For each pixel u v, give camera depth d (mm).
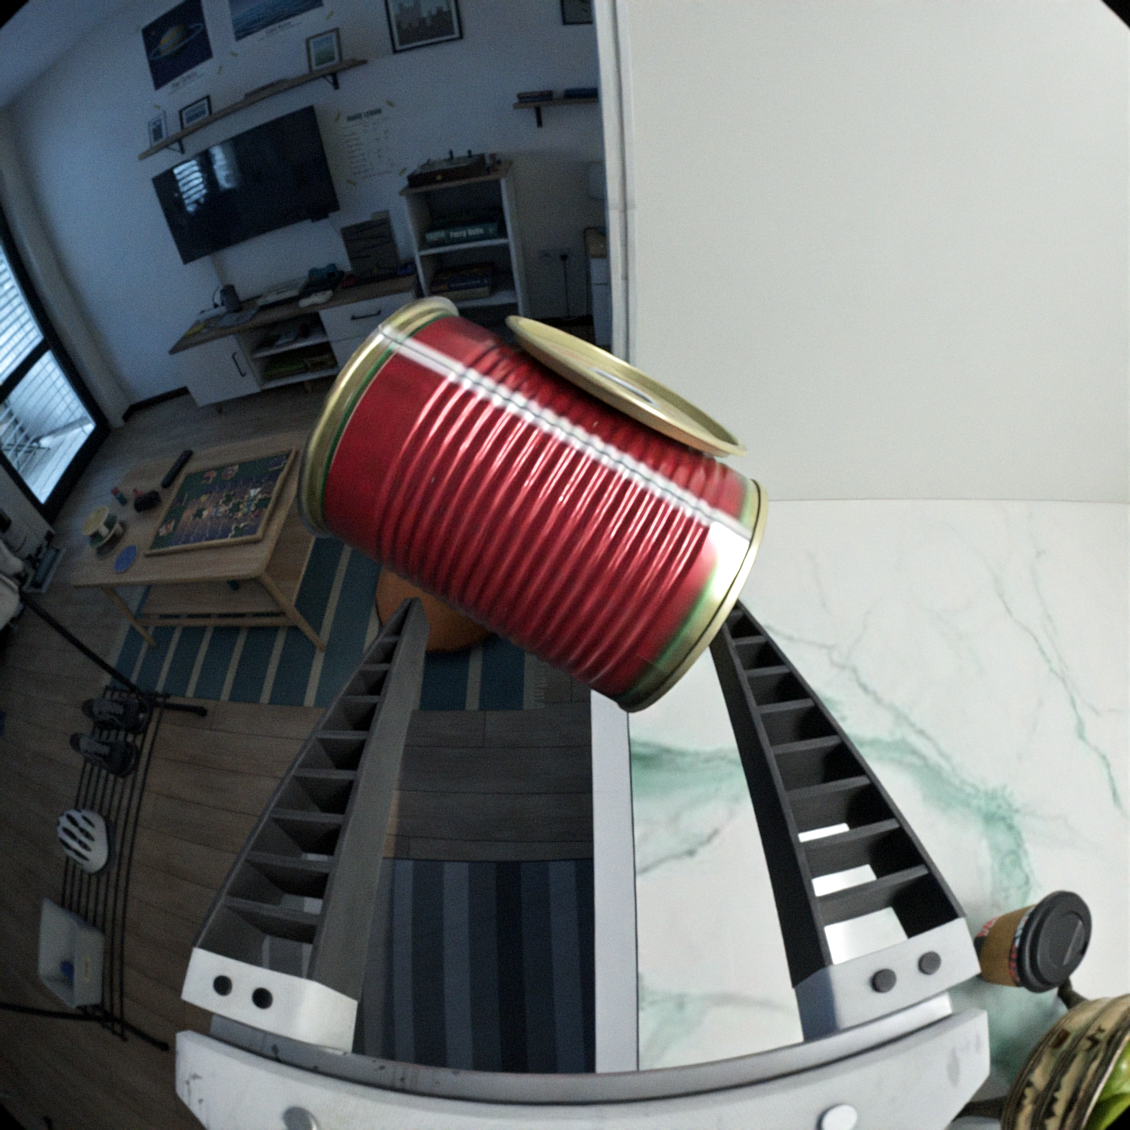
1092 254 252
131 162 1457
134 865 1100
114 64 928
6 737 1337
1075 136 167
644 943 319
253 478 1348
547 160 1875
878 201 286
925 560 494
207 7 904
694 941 316
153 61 1033
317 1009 61
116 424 2656
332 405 127
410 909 1081
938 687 409
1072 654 399
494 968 989
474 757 1325
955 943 56
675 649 133
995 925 250
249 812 1236
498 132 1755
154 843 1153
